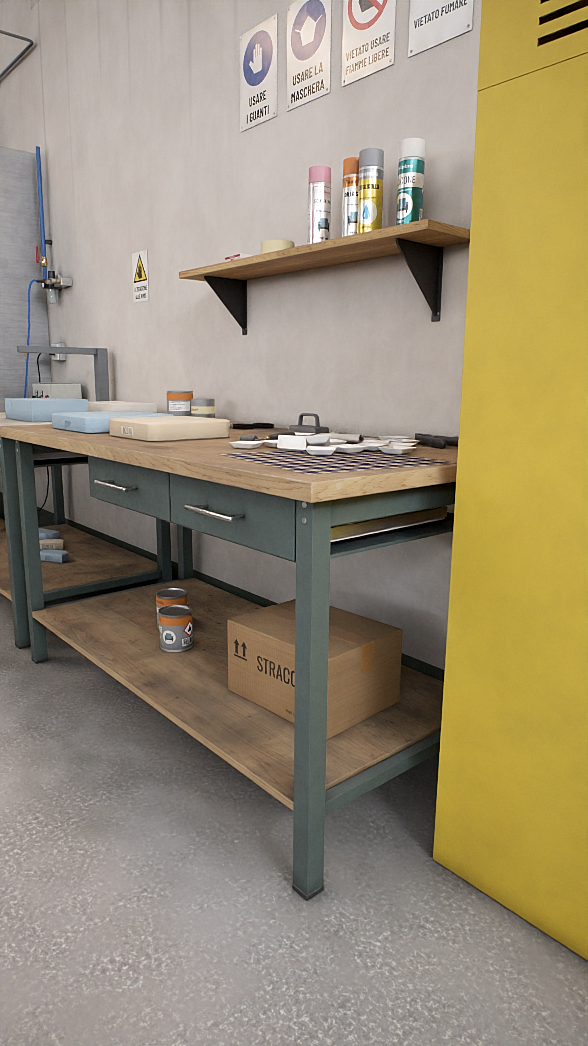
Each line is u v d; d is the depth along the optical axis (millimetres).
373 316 1962
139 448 1592
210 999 1112
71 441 1815
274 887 1364
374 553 2083
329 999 1114
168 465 1438
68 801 1634
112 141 2982
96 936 1236
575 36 999
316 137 2040
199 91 2453
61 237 3512
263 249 2064
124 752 1854
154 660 1977
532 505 1158
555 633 1155
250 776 1425
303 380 2228
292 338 2242
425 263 1729
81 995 1115
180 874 1397
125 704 2127
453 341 1765
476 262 1178
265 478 1187
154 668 1922
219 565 2761
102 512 3558
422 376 1856
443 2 1650
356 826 1555
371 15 1821
